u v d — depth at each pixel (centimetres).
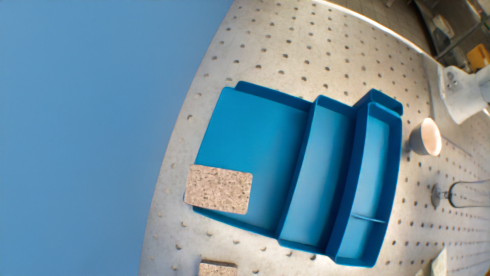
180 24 24.3
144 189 28.5
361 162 21.7
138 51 18.1
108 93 15.8
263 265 29.6
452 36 104.6
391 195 21.3
